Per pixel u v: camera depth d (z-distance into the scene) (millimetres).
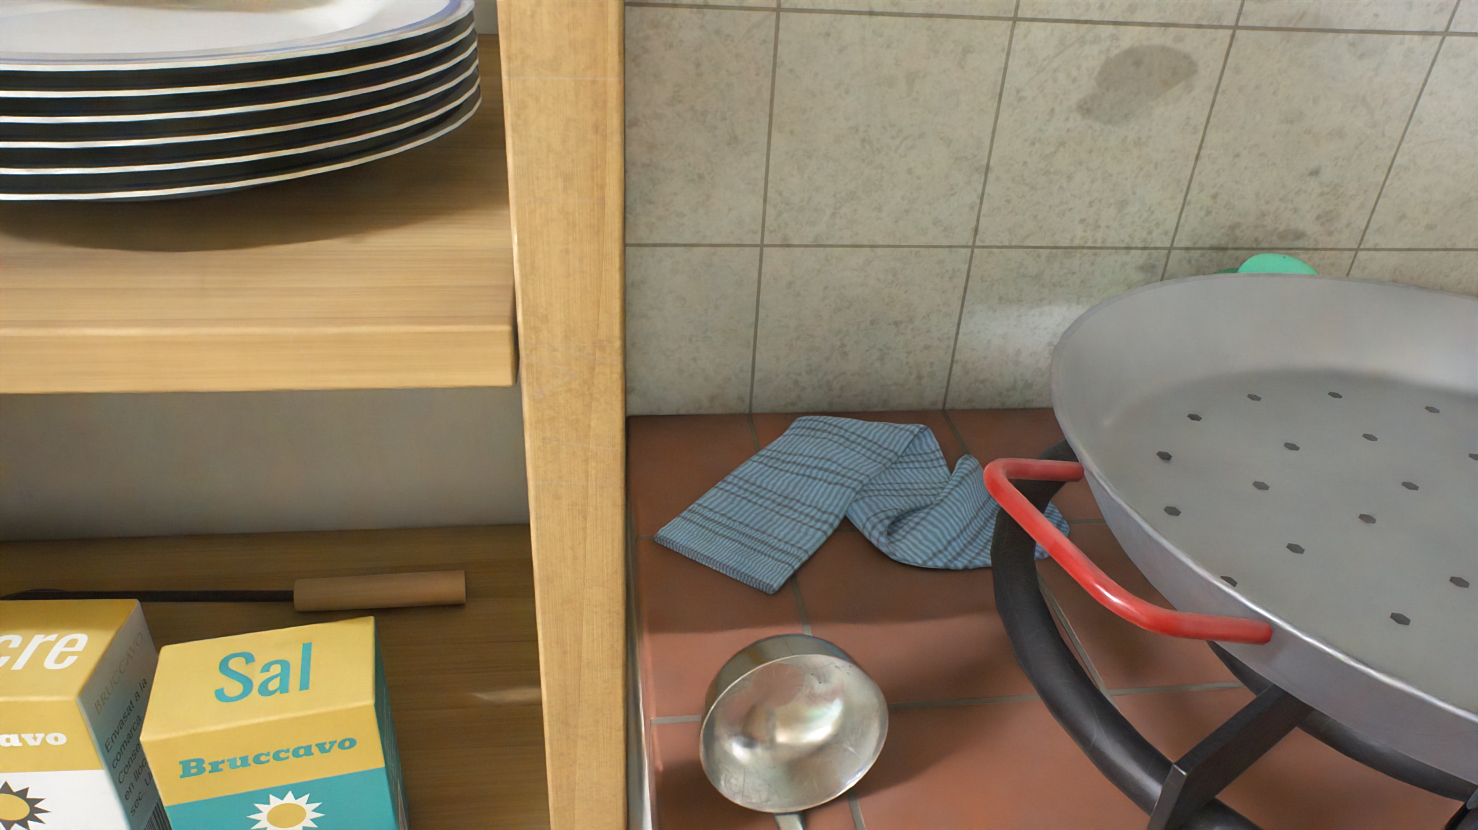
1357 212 756
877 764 501
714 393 766
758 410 779
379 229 346
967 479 665
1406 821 490
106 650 467
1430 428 549
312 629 499
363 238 339
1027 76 669
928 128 679
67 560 744
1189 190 728
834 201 698
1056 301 762
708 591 602
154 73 319
